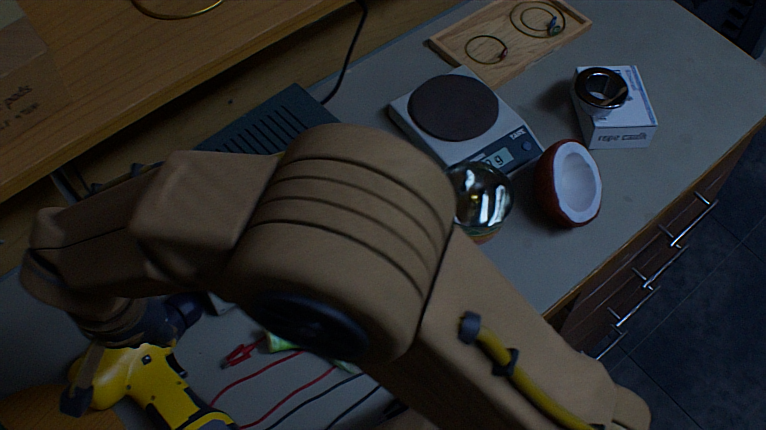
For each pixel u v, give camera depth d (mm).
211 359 798
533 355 312
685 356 1657
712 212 1883
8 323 822
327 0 595
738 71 1038
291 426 756
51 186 815
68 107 533
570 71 1034
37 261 386
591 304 1111
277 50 920
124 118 536
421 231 256
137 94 538
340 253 236
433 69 1037
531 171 935
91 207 353
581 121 969
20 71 482
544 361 318
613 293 1198
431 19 1117
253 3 592
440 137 922
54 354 800
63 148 514
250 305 267
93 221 347
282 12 585
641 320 1714
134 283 317
